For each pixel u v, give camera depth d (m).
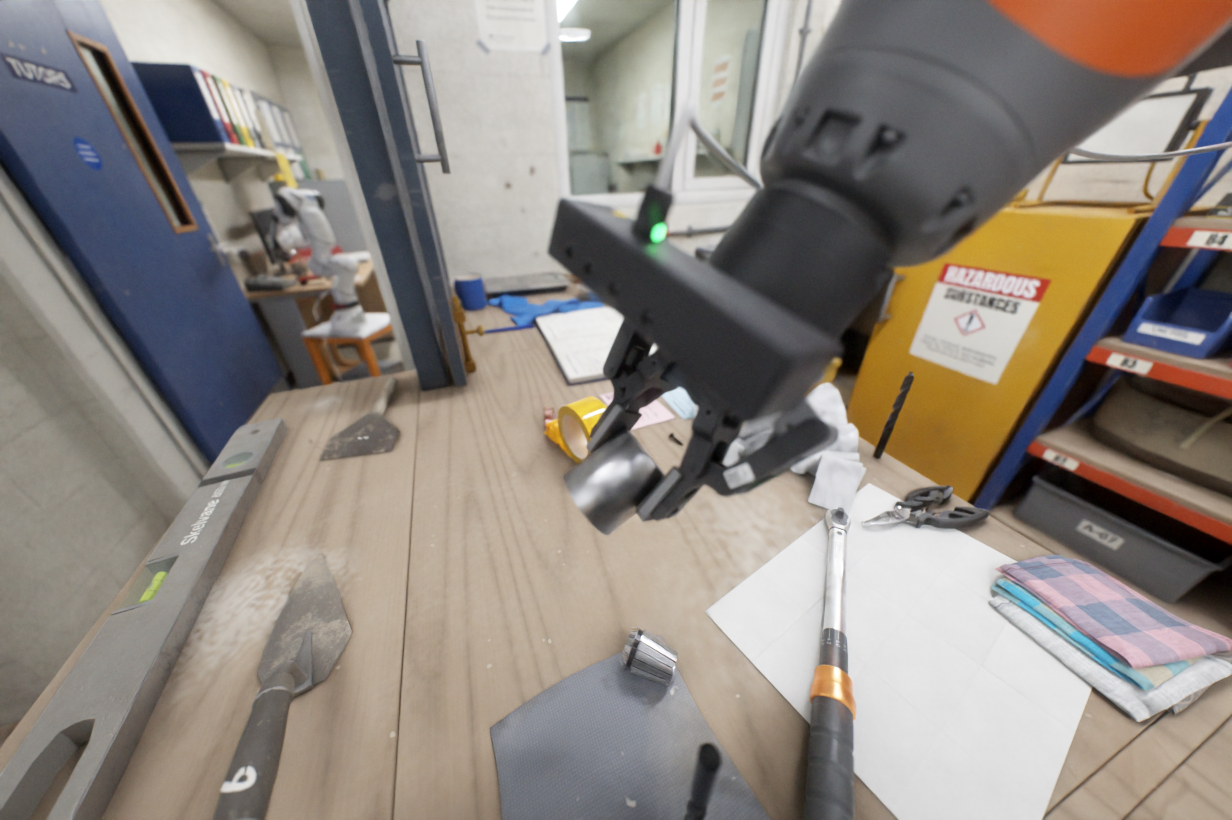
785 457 0.173
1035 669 0.311
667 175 0.137
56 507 1.169
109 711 0.288
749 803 0.250
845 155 0.143
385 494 0.511
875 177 0.141
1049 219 1.149
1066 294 1.148
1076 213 1.112
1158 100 1.016
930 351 1.517
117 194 1.451
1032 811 0.243
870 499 0.474
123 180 1.493
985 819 0.241
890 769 0.262
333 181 3.272
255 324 2.212
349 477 0.542
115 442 1.364
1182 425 1.071
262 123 2.556
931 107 0.129
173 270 1.656
